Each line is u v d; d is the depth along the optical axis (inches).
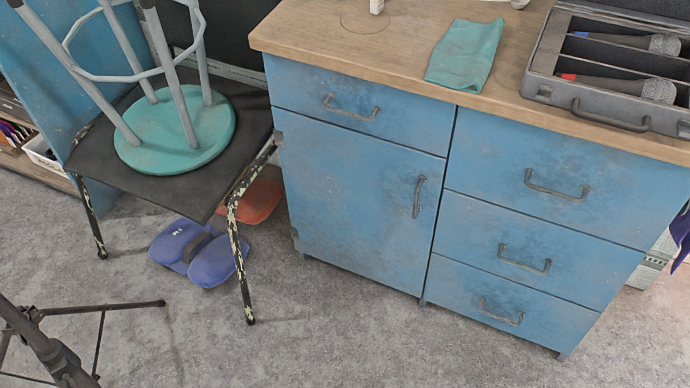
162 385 53.52
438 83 33.88
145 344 56.38
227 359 55.14
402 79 34.83
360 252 54.50
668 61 32.66
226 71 62.70
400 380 53.37
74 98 57.56
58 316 58.69
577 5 35.77
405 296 59.43
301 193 51.29
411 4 40.20
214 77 56.99
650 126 30.51
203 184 47.77
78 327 57.79
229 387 53.26
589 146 33.25
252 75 61.26
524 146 35.46
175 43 56.63
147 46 65.26
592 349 55.05
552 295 46.03
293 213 54.64
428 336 56.33
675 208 33.83
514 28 37.90
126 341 56.64
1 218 67.72
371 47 36.76
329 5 40.34
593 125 31.33
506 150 36.38
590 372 53.51
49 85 54.15
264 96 54.73
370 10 39.11
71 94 57.03
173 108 52.35
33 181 71.71
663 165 31.96
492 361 54.44
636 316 57.33
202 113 51.75
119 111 54.04
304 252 59.76
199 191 47.37
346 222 51.56
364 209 48.68
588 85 30.87
